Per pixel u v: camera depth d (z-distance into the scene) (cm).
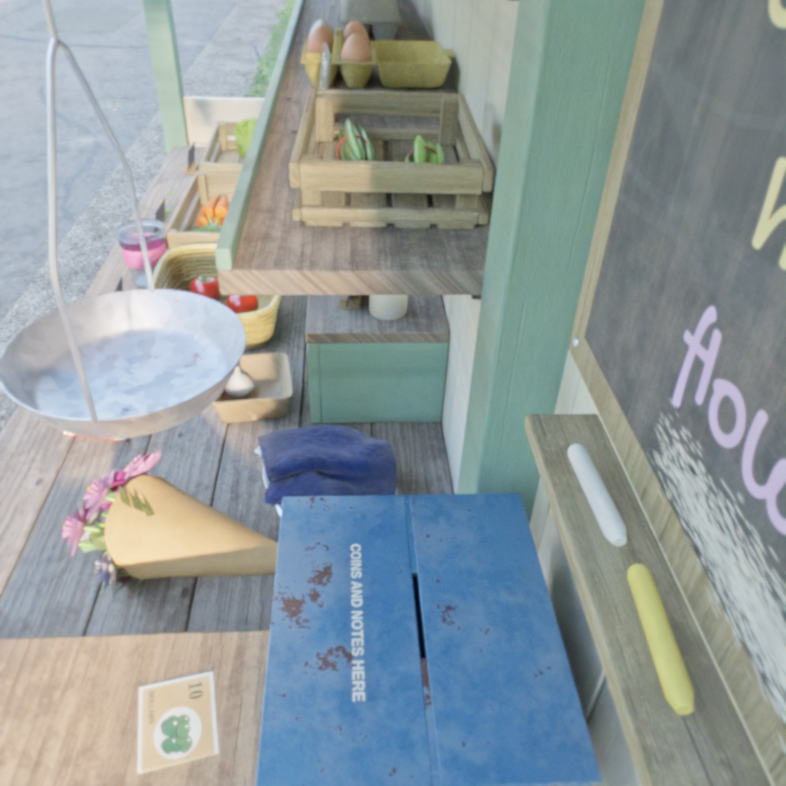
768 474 24.3
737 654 26.4
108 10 866.5
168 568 83.8
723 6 27.0
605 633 28.9
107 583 81.3
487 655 42.6
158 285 137.3
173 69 214.6
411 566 47.8
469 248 58.2
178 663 66.5
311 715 39.2
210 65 656.8
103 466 107.6
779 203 23.6
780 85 23.5
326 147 75.6
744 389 25.7
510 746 38.2
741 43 25.8
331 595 45.7
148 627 85.4
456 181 58.6
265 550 86.9
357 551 48.7
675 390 31.1
